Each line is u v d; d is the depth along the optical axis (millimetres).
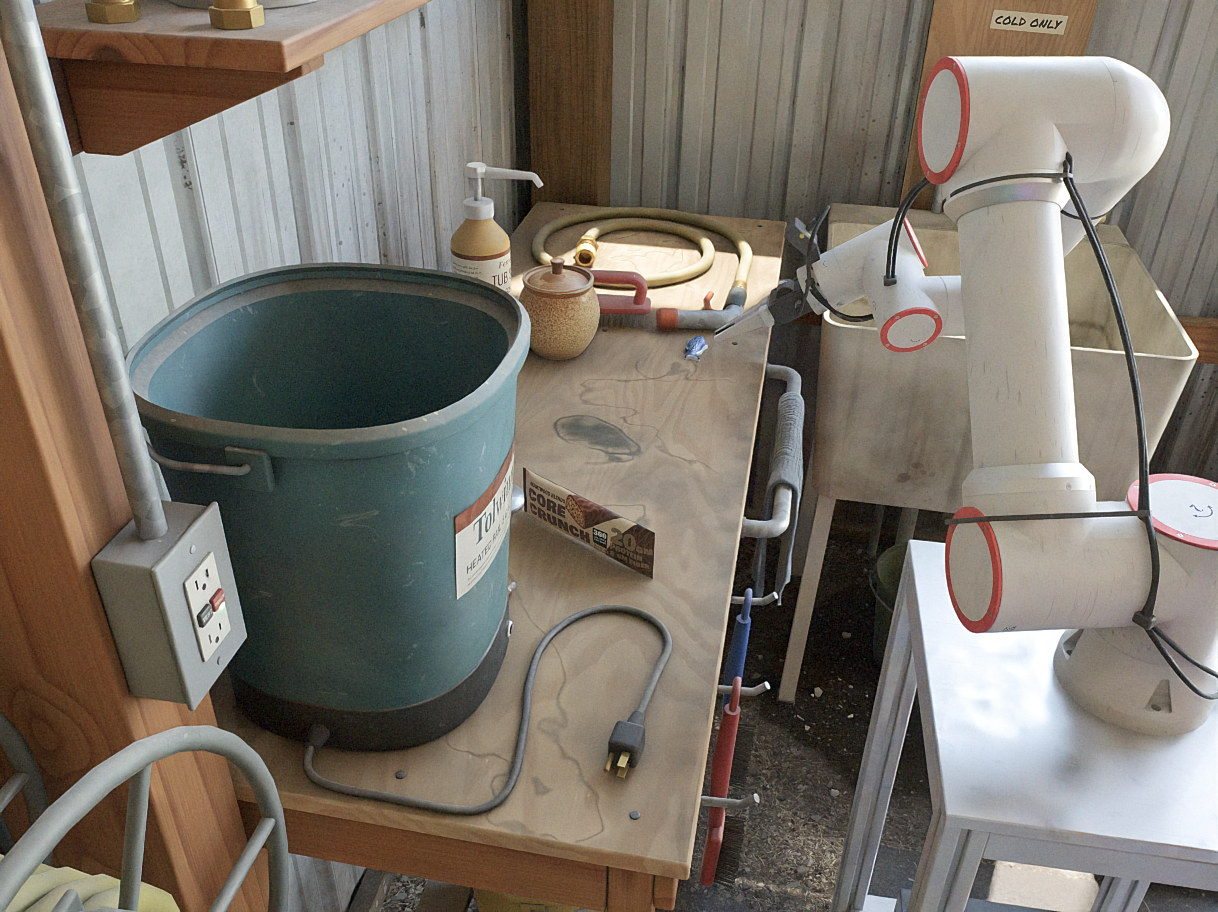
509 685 974
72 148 793
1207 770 966
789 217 2244
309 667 852
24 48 507
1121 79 960
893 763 1404
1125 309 1919
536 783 879
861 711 2119
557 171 2100
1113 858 918
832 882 1789
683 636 1035
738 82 2118
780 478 1342
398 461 734
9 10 497
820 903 1756
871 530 2525
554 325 1476
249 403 951
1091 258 1989
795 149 2168
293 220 1240
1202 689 992
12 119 543
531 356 1539
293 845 934
